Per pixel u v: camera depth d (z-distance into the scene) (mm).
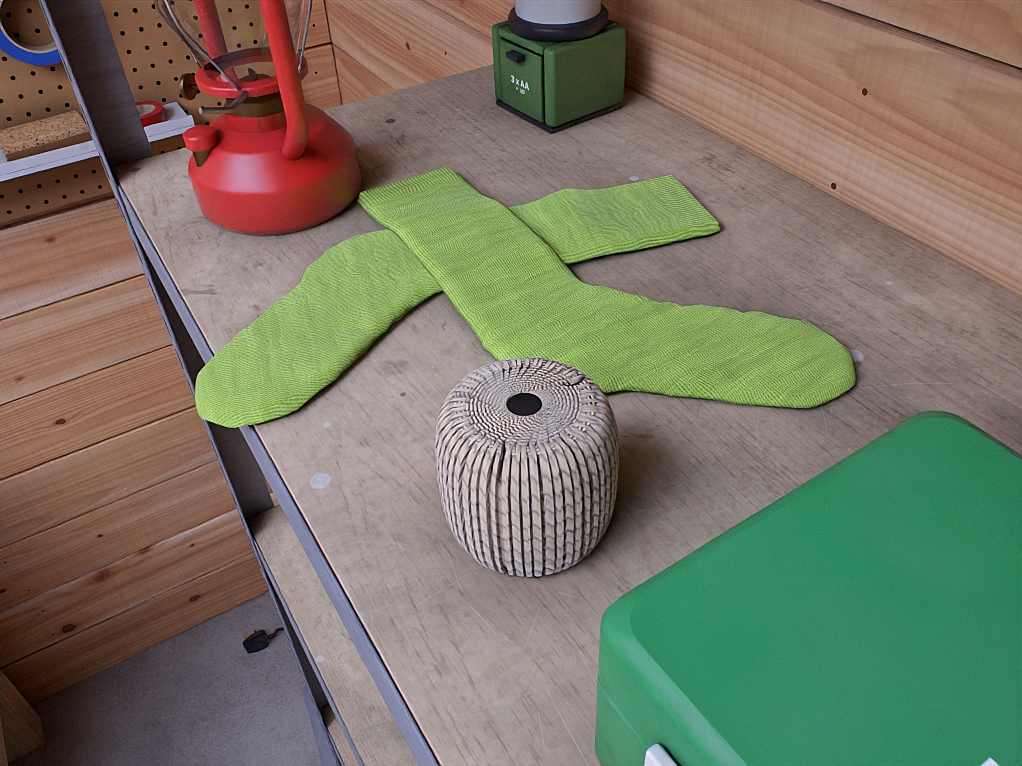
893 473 283
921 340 466
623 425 426
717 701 226
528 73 662
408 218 556
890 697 225
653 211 564
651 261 534
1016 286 504
